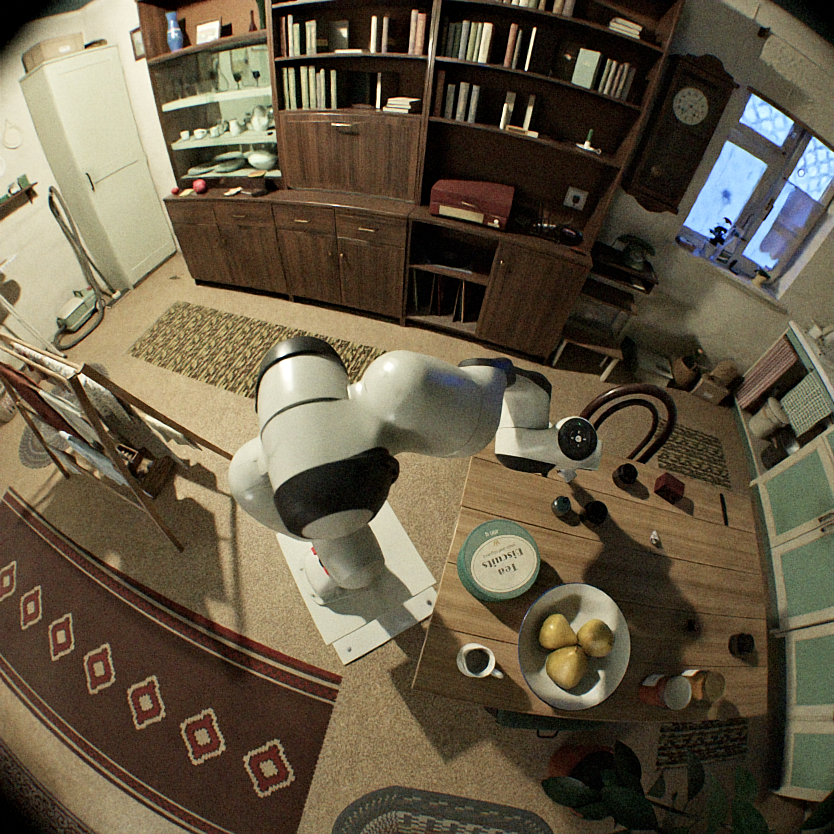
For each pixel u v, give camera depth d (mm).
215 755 856
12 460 1319
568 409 2002
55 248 1656
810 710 806
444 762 975
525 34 1020
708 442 1997
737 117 1018
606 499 849
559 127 1359
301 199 1642
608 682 547
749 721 1003
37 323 1715
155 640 1056
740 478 1861
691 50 820
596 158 1230
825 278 1312
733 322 1867
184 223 1855
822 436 1279
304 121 1366
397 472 326
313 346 338
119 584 1143
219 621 1167
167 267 2506
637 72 1003
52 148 1173
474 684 585
